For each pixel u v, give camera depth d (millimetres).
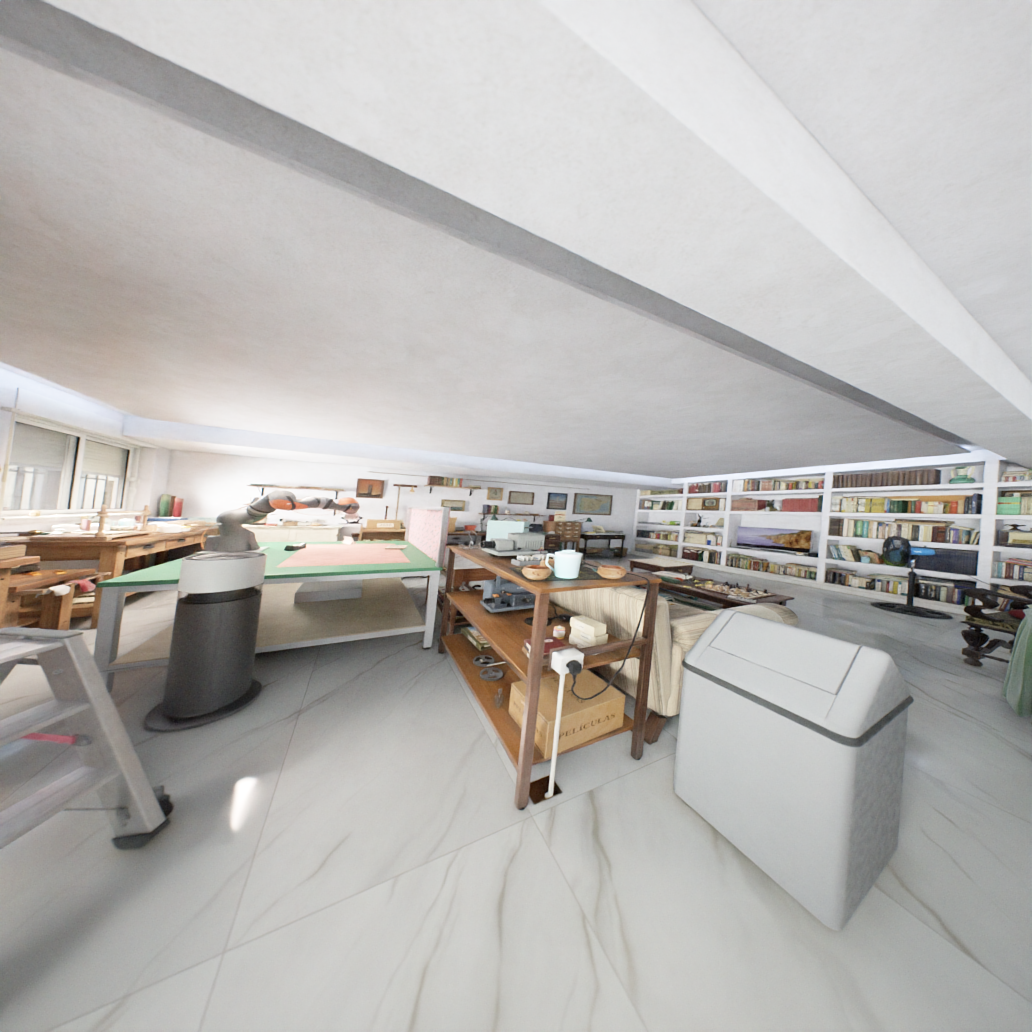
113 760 701
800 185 551
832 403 1712
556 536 4751
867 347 943
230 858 683
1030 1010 508
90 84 498
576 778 922
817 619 2513
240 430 3022
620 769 960
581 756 1006
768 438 2491
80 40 486
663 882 668
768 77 490
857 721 609
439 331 1154
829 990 522
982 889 676
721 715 792
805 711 655
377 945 556
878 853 680
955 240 758
